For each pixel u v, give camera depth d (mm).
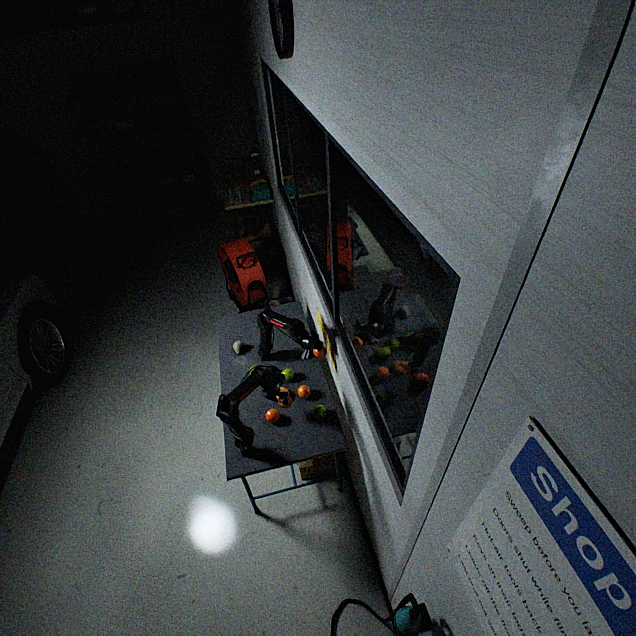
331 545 2186
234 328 2530
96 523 2357
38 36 3888
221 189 5454
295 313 2603
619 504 368
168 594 2053
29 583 2126
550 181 368
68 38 3961
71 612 2013
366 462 1717
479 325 552
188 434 2796
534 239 405
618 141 296
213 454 2663
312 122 5136
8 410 2533
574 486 417
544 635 537
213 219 5254
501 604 654
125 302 4044
